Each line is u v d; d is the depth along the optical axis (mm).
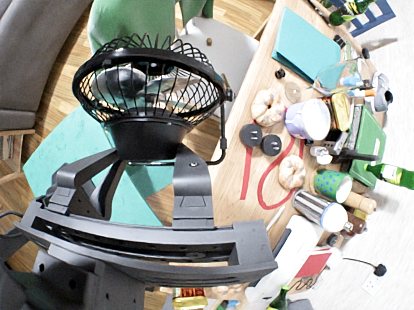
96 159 93
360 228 298
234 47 613
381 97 376
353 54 420
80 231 53
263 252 56
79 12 608
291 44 354
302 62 358
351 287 361
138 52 63
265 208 401
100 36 193
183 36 565
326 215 284
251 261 53
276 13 346
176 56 71
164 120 97
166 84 100
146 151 101
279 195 406
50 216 53
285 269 373
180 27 957
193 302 310
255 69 353
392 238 309
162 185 1056
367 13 388
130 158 101
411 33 253
